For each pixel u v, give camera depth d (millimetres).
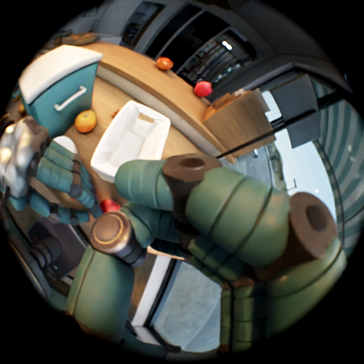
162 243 88
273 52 751
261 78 969
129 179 51
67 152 122
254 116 328
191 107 439
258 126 352
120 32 868
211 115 401
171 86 409
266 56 977
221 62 1774
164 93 364
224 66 1826
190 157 55
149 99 454
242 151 488
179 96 415
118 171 55
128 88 409
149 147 327
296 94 131
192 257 76
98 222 53
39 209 61
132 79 309
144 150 333
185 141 574
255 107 297
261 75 970
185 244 66
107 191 301
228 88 1854
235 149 389
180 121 525
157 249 88
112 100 374
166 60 355
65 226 440
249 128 379
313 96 88
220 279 54
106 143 216
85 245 510
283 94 161
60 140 175
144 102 473
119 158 342
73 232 475
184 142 568
